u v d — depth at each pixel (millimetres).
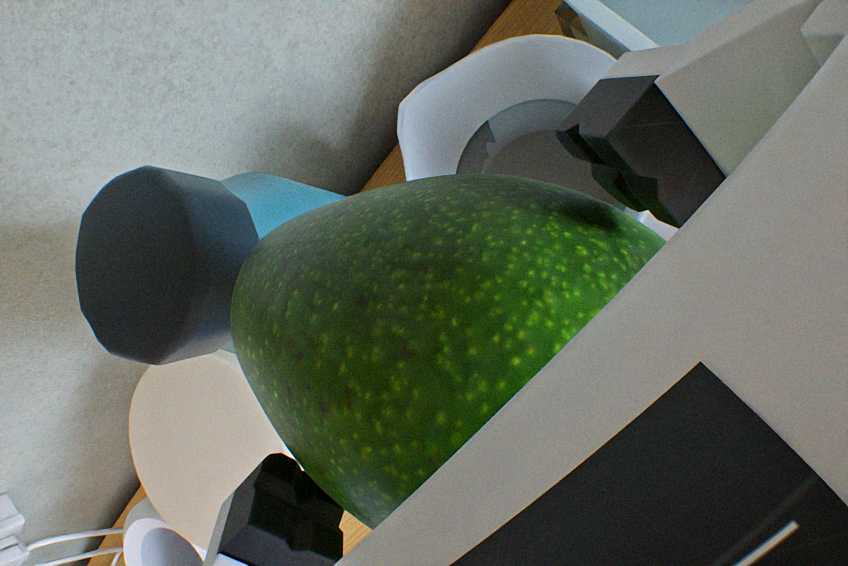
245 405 251
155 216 134
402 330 54
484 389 50
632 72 54
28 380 283
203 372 260
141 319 137
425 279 56
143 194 135
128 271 138
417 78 388
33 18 147
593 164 68
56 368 299
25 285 232
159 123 231
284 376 66
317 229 74
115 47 183
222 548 65
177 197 131
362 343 56
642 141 50
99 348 323
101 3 165
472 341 51
